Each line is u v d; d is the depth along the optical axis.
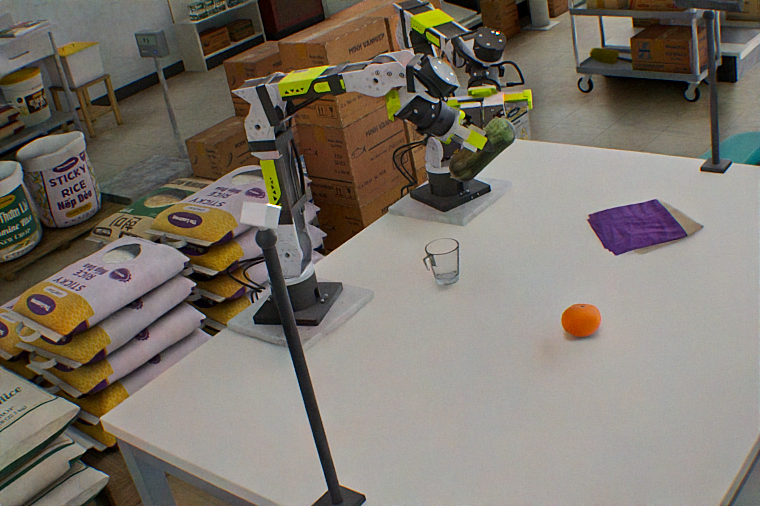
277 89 1.631
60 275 2.927
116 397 2.868
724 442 1.318
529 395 1.517
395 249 2.075
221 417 1.626
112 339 2.803
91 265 2.942
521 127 4.197
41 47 6.061
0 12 6.408
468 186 2.213
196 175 4.044
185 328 3.016
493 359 1.629
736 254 1.777
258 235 1.155
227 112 6.434
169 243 3.092
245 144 3.974
